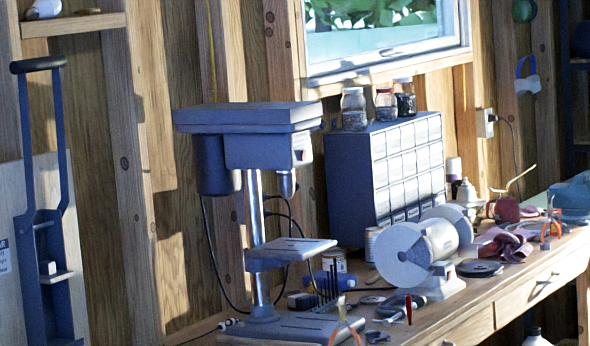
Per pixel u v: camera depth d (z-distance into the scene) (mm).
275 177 3996
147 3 3453
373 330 3300
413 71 4567
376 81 4340
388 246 3506
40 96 3117
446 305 3482
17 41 2922
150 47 3468
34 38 3096
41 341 2914
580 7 5989
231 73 3630
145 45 3450
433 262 3495
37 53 3106
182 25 3584
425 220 3645
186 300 3625
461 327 3584
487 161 5341
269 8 3901
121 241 3382
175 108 3565
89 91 3265
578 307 4490
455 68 5035
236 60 3807
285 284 3577
